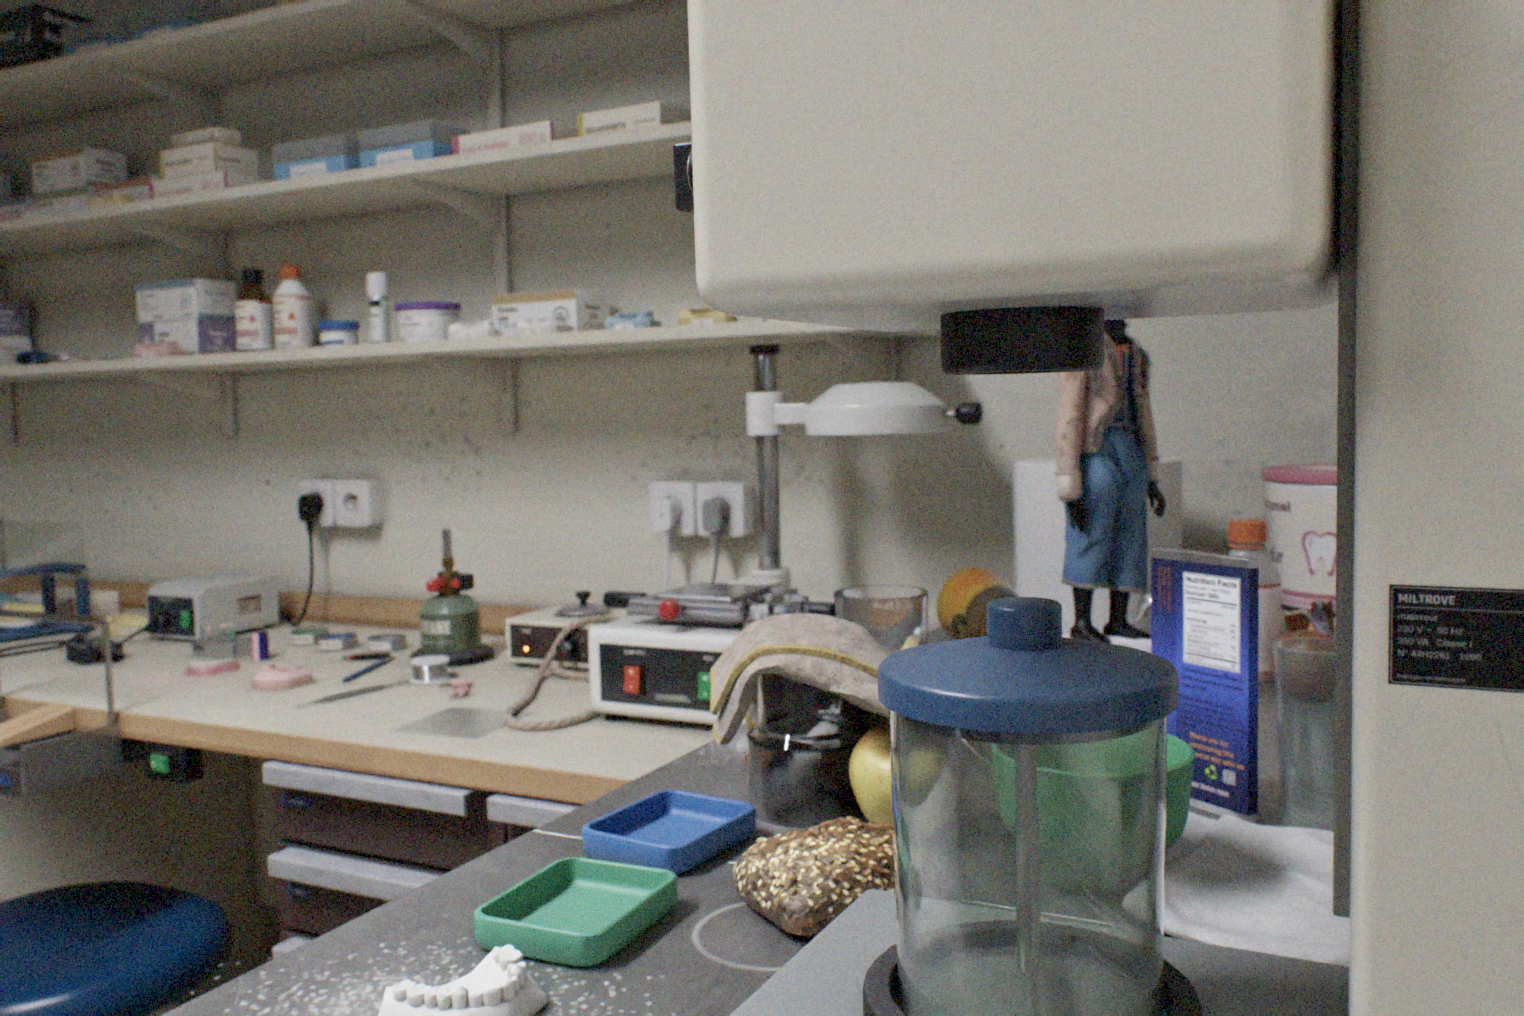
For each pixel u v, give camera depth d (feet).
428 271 7.017
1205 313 1.635
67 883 6.803
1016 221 1.250
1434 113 1.177
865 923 1.902
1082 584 4.192
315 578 7.605
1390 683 1.232
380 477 7.302
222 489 7.914
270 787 7.781
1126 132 1.195
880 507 5.890
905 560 5.854
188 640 7.042
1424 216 1.188
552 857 2.536
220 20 6.519
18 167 8.575
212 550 8.000
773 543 5.437
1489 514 1.182
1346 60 1.289
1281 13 1.127
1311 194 1.139
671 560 6.440
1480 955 1.215
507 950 1.974
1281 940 2.004
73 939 5.519
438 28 6.289
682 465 6.365
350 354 6.292
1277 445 5.077
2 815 6.486
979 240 1.269
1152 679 1.454
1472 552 1.191
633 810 2.662
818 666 2.557
